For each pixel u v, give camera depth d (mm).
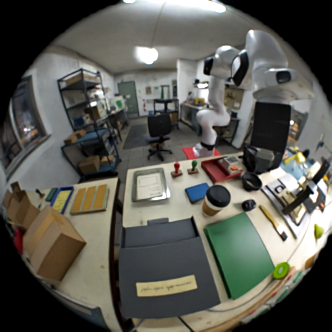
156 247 137
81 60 1098
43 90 523
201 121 595
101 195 362
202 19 507
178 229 175
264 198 299
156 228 177
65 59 644
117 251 637
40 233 119
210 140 681
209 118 570
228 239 197
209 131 636
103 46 1080
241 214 244
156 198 331
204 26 699
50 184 835
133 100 4670
